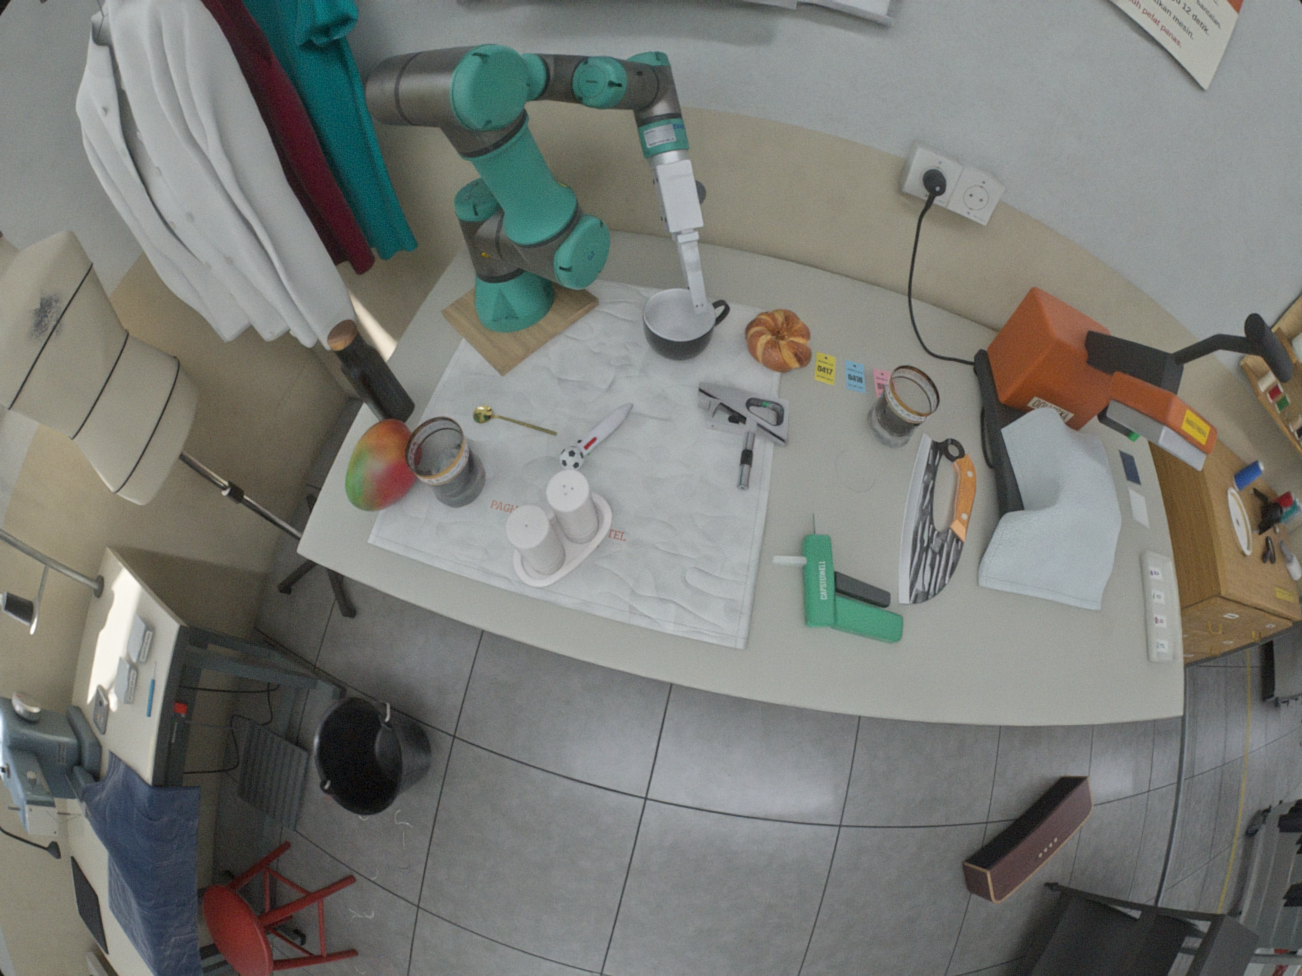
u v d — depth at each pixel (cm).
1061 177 40.7
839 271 74.5
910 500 55.7
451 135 29.2
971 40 31.0
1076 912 67.9
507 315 63.1
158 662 49.5
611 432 58.1
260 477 124.1
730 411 59.5
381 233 67.1
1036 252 54.0
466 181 72.2
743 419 59.0
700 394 61.3
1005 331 56.5
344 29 33.1
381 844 99.8
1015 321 53.6
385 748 112.3
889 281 72.5
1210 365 46.0
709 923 95.1
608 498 55.4
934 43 34.0
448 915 92.2
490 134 29.8
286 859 91.0
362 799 89.7
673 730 119.7
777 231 71.0
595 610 49.8
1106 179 36.0
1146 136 25.5
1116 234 42.1
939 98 40.8
